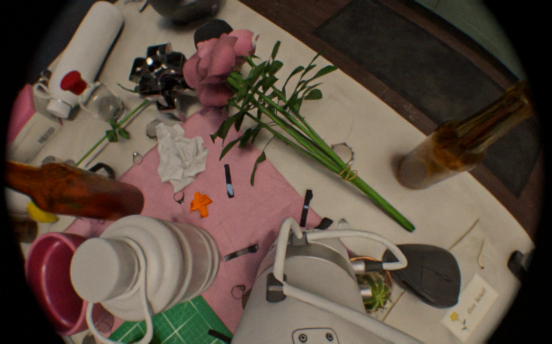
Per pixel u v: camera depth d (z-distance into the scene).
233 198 0.383
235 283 0.348
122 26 0.537
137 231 0.232
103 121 0.463
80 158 0.448
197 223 0.380
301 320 0.096
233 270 0.354
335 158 0.309
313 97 0.399
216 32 0.344
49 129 0.458
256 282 0.151
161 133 0.410
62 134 0.474
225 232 0.370
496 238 0.312
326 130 0.392
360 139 0.381
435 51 1.366
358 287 0.150
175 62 0.351
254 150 0.400
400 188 0.353
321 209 0.360
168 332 0.338
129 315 0.214
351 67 1.413
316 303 0.095
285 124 0.318
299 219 0.360
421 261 0.294
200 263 0.288
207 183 0.396
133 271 0.201
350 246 0.341
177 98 0.375
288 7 1.609
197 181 0.399
